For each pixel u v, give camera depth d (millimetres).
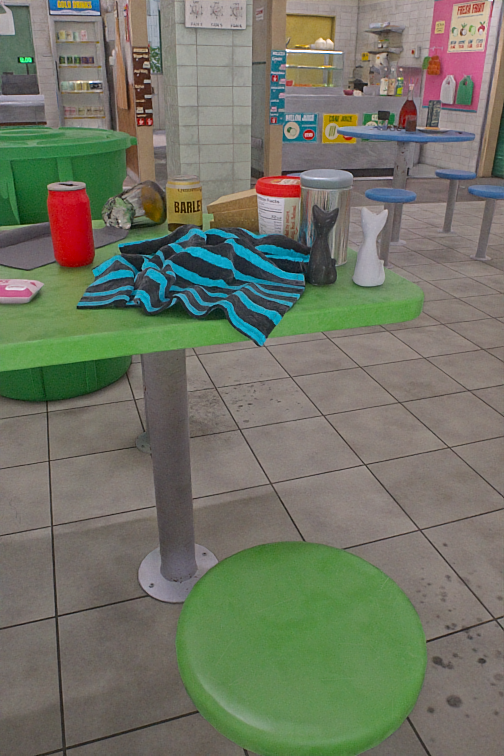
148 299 746
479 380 2236
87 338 691
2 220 1708
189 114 3131
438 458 1770
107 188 1847
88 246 929
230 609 707
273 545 804
